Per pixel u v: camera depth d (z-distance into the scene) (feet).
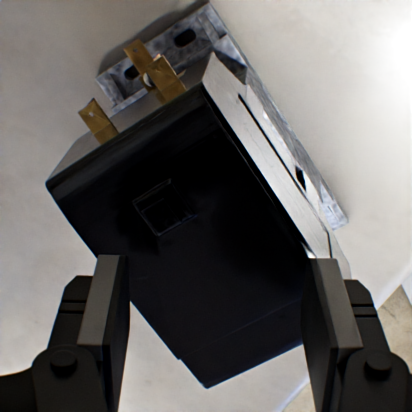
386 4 0.784
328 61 0.819
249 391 1.037
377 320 0.498
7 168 0.912
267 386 1.031
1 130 0.890
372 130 0.850
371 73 0.820
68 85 0.857
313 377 0.513
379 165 0.869
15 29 0.831
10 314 1.013
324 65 0.821
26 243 0.959
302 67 0.824
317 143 0.864
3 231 0.954
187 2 0.802
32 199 0.929
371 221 0.903
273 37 0.812
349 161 0.870
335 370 0.458
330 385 0.464
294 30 0.806
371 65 0.816
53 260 0.967
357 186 0.884
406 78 0.819
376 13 0.789
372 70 0.818
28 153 0.900
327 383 0.463
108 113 0.869
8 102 0.872
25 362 1.050
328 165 0.875
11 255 0.969
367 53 0.810
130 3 0.808
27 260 0.971
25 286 0.990
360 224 0.906
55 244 0.956
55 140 0.890
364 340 0.478
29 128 0.885
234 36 0.815
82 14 0.817
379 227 0.905
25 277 0.983
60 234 0.948
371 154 0.864
